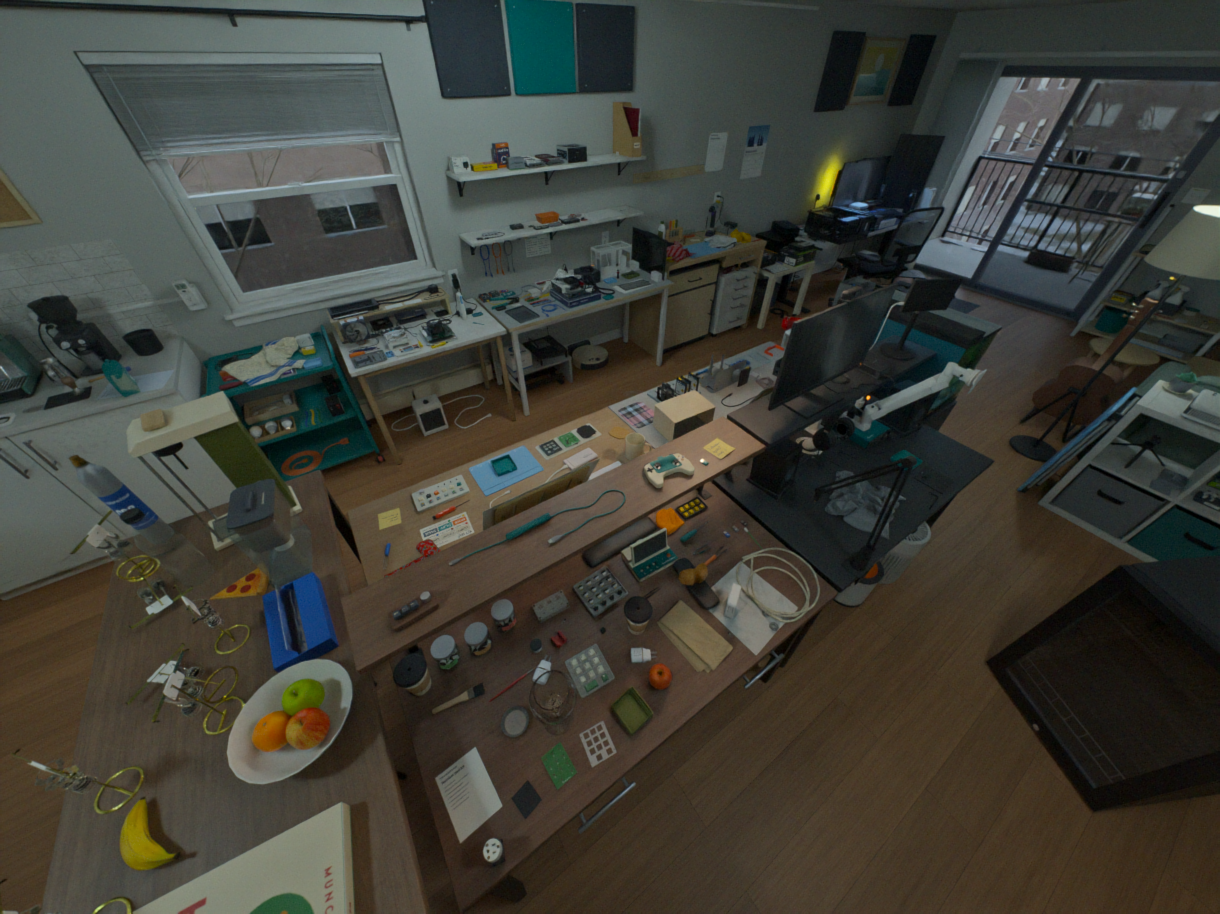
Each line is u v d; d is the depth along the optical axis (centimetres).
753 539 158.1
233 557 133.9
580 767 107.2
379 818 87.8
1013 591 225.2
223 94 207.0
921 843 152.8
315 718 93.3
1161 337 413.2
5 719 181.6
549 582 145.1
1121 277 417.5
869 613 216.3
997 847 152.1
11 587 214.4
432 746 110.5
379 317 297.8
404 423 329.4
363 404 317.2
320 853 80.9
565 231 338.8
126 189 204.9
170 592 125.1
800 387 151.1
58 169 191.1
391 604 103.2
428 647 129.1
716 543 156.8
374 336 266.8
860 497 168.3
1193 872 147.4
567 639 130.9
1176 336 402.8
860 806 160.4
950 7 407.2
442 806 101.6
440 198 279.0
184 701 90.5
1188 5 340.7
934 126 486.3
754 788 164.4
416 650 128.1
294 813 88.4
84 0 172.5
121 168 200.7
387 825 87.0
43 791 163.8
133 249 216.7
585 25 267.0
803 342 135.0
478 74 250.9
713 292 393.1
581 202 333.1
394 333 267.1
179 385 213.1
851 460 189.3
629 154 309.4
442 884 145.3
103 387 205.1
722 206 413.2
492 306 307.5
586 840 153.4
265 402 276.1
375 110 240.3
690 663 125.6
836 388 171.0
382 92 237.9
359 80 230.5
